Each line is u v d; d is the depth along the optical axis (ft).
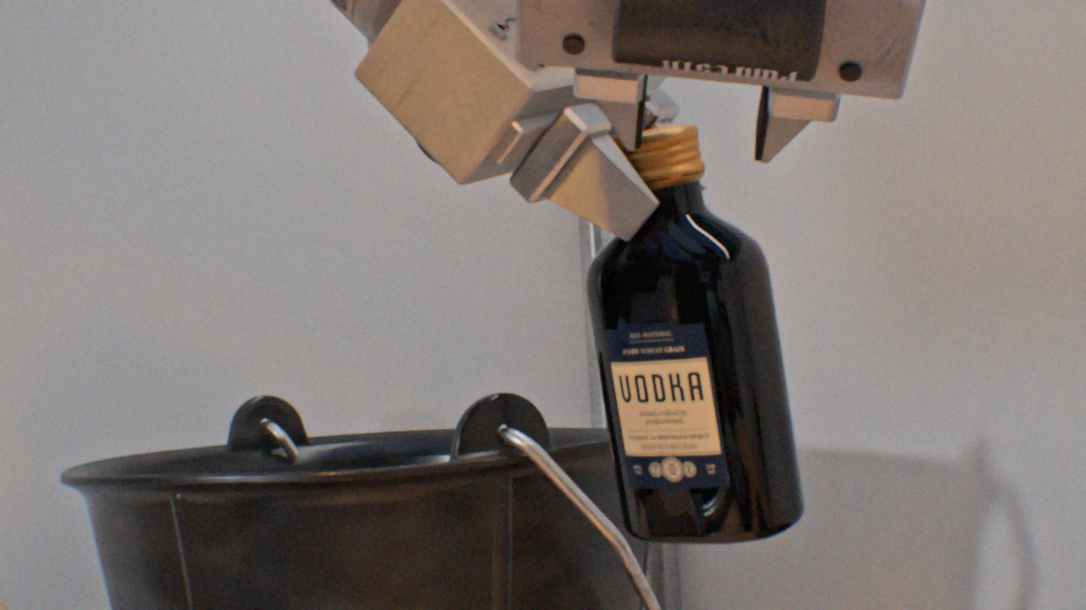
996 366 3.266
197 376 3.515
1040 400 3.182
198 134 3.546
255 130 3.623
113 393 3.406
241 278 3.585
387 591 2.474
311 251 3.684
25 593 3.272
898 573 3.486
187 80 3.538
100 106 3.423
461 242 3.905
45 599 3.295
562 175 1.895
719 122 3.880
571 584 2.613
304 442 3.359
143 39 3.485
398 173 3.820
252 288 3.599
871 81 1.574
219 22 3.587
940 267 3.372
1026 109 3.183
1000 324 3.254
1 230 3.290
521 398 2.511
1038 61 3.155
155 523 2.551
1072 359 3.119
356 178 3.758
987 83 3.257
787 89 1.622
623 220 1.906
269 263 3.625
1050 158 3.143
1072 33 3.089
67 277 3.364
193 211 3.530
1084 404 3.100
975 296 3.302
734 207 3.851
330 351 3.697
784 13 1.473
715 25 1.480
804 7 1.471
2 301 3.283
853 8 1.505
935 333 3.388
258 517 2.471
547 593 2.579
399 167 3.822
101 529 2.685
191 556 2.514
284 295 3.641
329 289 3.704
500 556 2.516
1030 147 3.180
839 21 1.519
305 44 3.703
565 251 4.070
